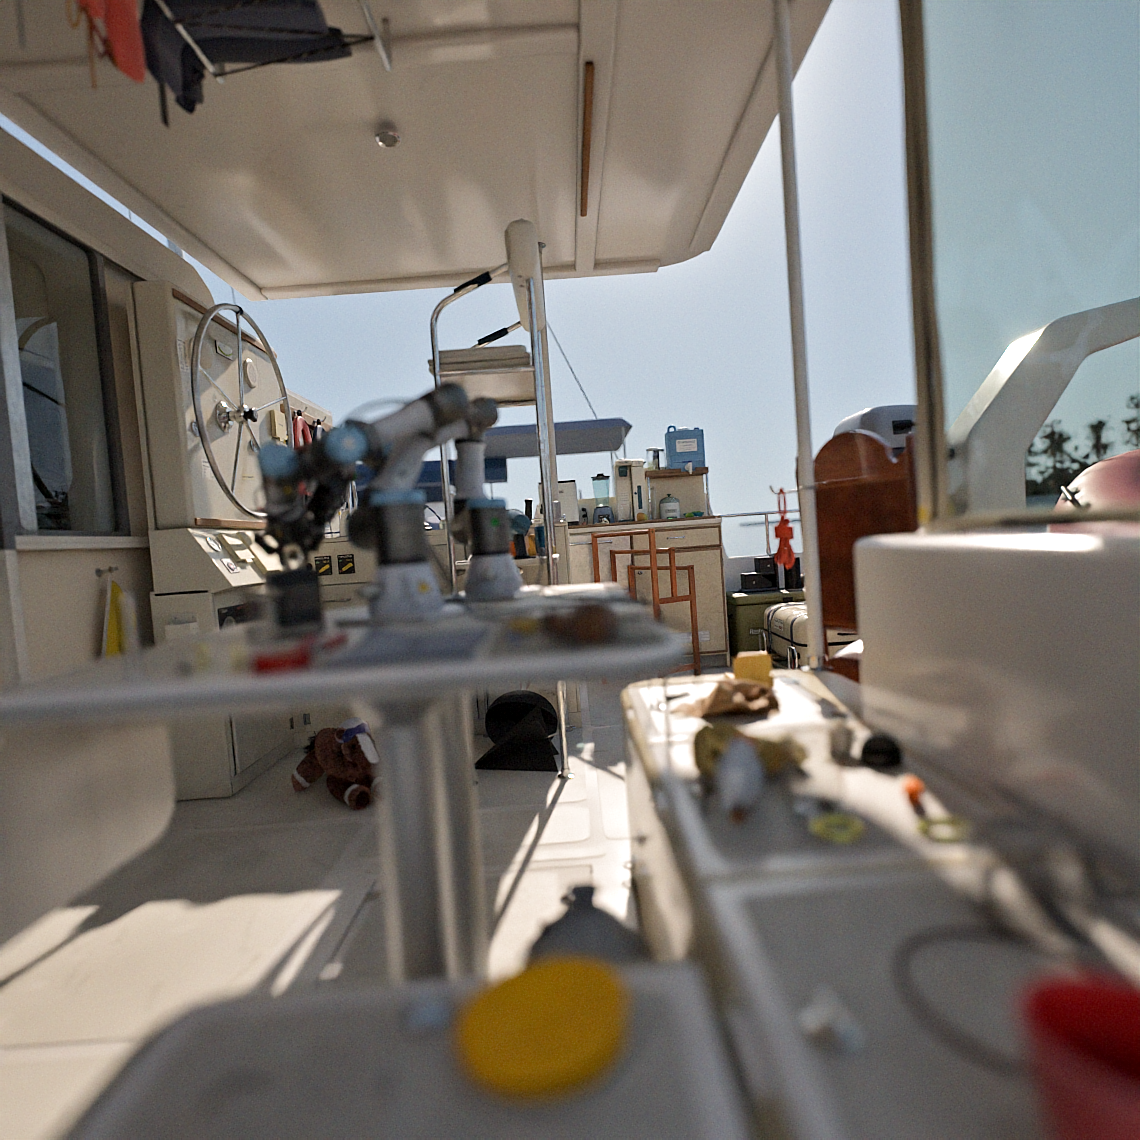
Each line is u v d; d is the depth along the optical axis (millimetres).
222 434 2799
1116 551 697
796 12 1889
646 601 1281
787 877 781
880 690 1265
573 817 2130
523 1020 550
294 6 1603
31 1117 1100
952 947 629
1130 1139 348
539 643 786
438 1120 479
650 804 1109
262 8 1609
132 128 2228
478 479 1642
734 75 2181
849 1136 444
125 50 1484
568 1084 491
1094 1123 360
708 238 3316
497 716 2892
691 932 734
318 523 1433
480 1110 485
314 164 2506
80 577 2277
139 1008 1354
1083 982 434
